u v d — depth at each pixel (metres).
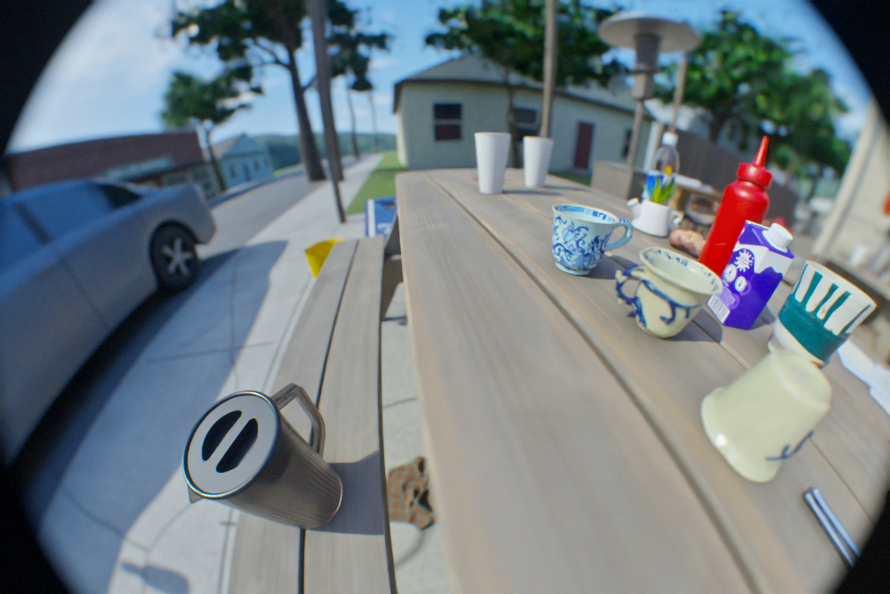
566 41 2.661
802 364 0.073
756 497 0.070
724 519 0.071
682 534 0.072
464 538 0.089
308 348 0.630
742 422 0.090
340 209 2.898
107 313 0.935
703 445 0.106
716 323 0.196
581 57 3.764
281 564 0.240
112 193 0.965
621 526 0.084
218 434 0.218
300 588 0.219
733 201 0.188
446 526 0.093
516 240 0.358
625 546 0.076
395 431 0.875
